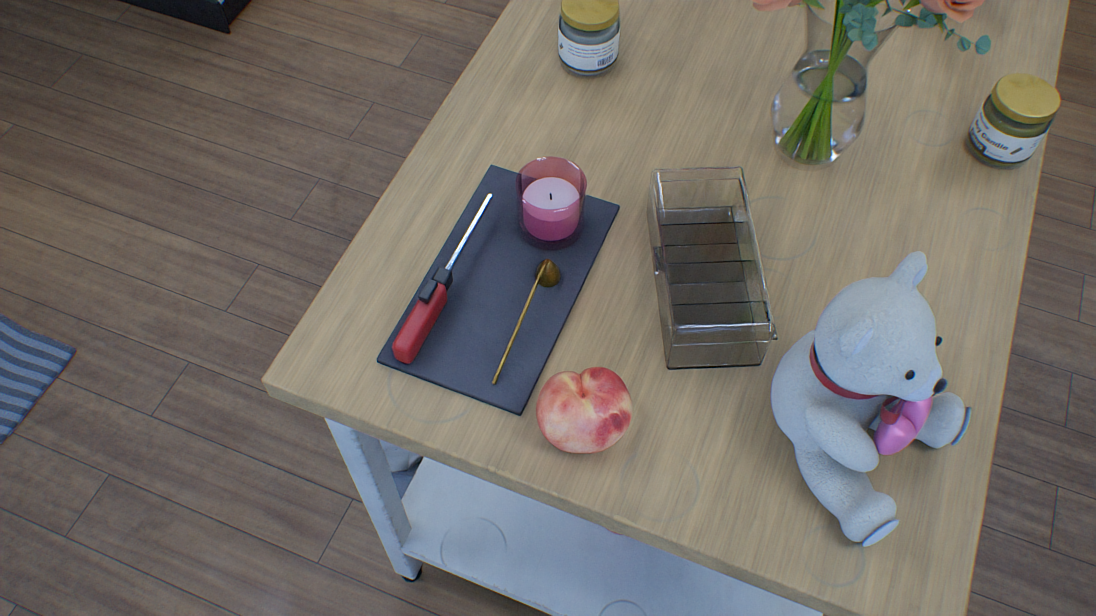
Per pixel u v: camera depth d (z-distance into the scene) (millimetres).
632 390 997
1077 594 1639
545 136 1193
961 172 1163
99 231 2061
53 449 1780
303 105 2269
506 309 1042
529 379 995
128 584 1643
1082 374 1875
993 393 996
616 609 1425
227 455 1775
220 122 2238
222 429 1804
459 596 1633
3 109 2259
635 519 920
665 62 1267
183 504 1722
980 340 1032
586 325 1041
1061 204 2111
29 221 2075
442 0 2477
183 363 1882
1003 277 1078
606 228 1104
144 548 1677
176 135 2215
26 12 2447
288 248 2037
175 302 1961
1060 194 2126
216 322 1935
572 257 1081
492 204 1123
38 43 2383
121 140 2206
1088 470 1764
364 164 2168
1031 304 1965
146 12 2448
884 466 951
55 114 2250
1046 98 1100
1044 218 2089
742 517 921
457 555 1469
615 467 949
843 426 834
